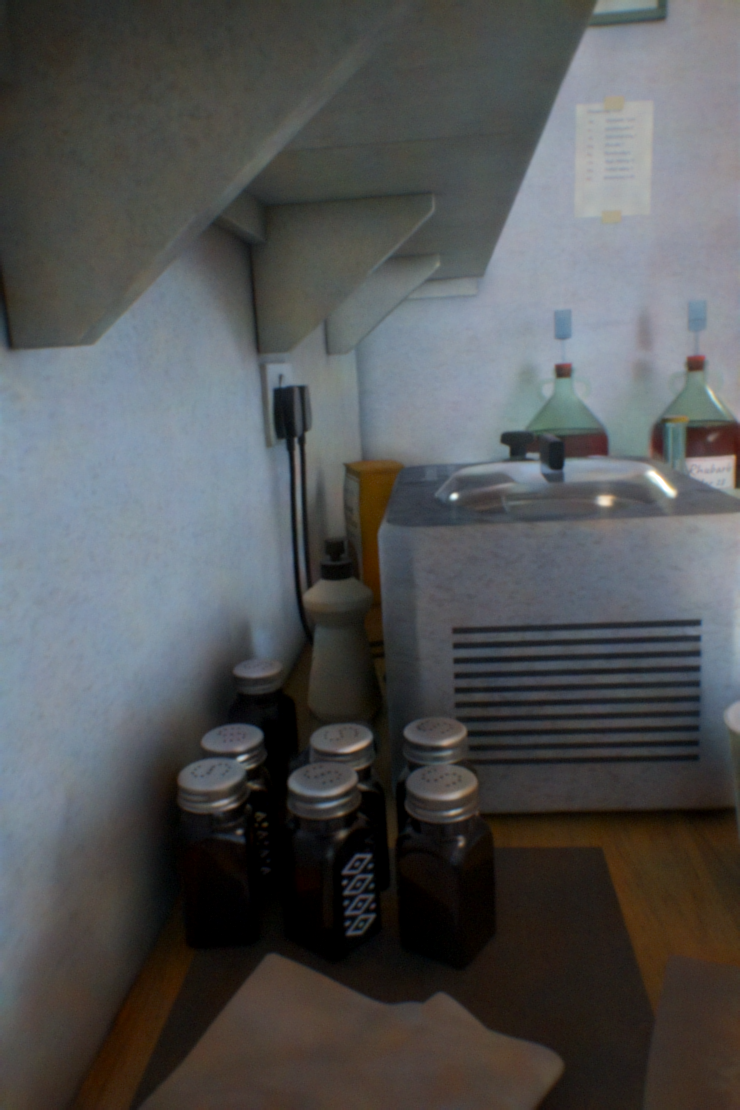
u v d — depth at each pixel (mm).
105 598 496
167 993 496
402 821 571
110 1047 459
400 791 567
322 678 848
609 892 564
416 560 613
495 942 522
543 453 707
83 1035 447
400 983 492
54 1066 415
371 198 866
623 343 1819
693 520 597
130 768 523
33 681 409
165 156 372
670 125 1727
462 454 1895
